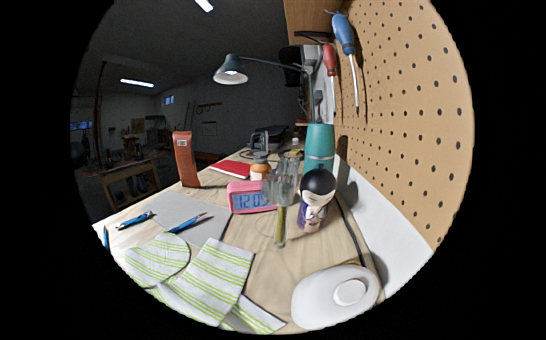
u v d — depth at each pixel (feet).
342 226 0.528
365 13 0.268
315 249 0.400
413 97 0.181
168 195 0.732
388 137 0.344
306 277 0.210
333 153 0.734
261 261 0.347
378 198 0.394
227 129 10.147
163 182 4.716
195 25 3.584
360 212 0.526
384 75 0.327
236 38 5.610
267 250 0.427
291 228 0.606
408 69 0.173
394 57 0.226
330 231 0.516
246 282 0.203
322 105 1.967
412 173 0.174
